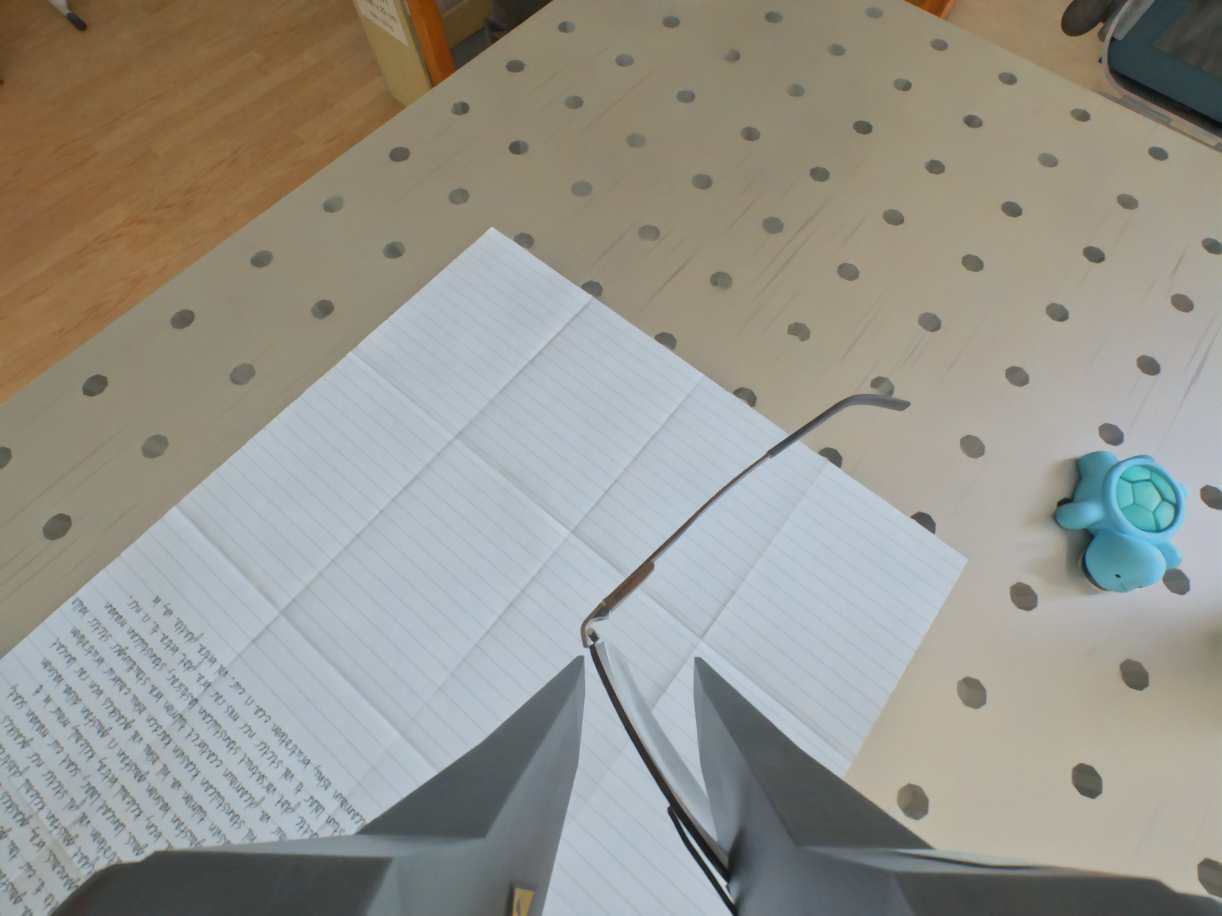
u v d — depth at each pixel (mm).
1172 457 245
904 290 274
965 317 269
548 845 86
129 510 229
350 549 224
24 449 238
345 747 199
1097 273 280
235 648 210
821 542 228
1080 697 209
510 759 77
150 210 1391
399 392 250
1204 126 672
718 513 232
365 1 1262
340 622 214
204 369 252
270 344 258
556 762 89
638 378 254
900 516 233
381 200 289
